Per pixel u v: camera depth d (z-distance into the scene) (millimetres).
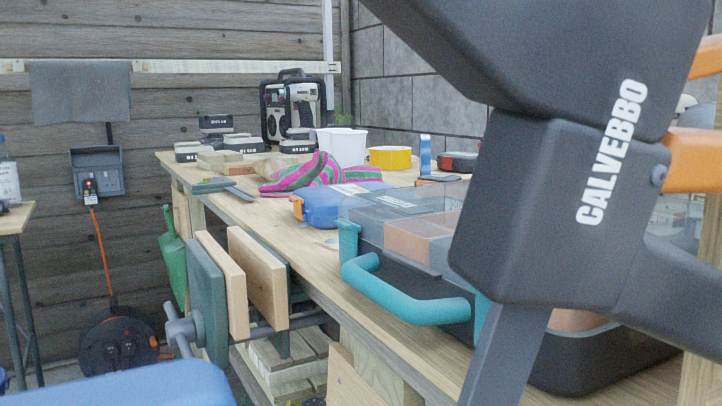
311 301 735
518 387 147
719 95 196
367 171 1116
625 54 112
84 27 1901
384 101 2240
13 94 1833
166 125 2097
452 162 1252
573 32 106
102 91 1696
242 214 850
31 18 1813
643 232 132
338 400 605
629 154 122
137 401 86
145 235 2140
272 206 907
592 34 108
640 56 114
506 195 121
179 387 90
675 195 1151
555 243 121
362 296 497
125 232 2096
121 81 1712
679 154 134
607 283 132
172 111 2098
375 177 1112
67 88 1649
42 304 1996
